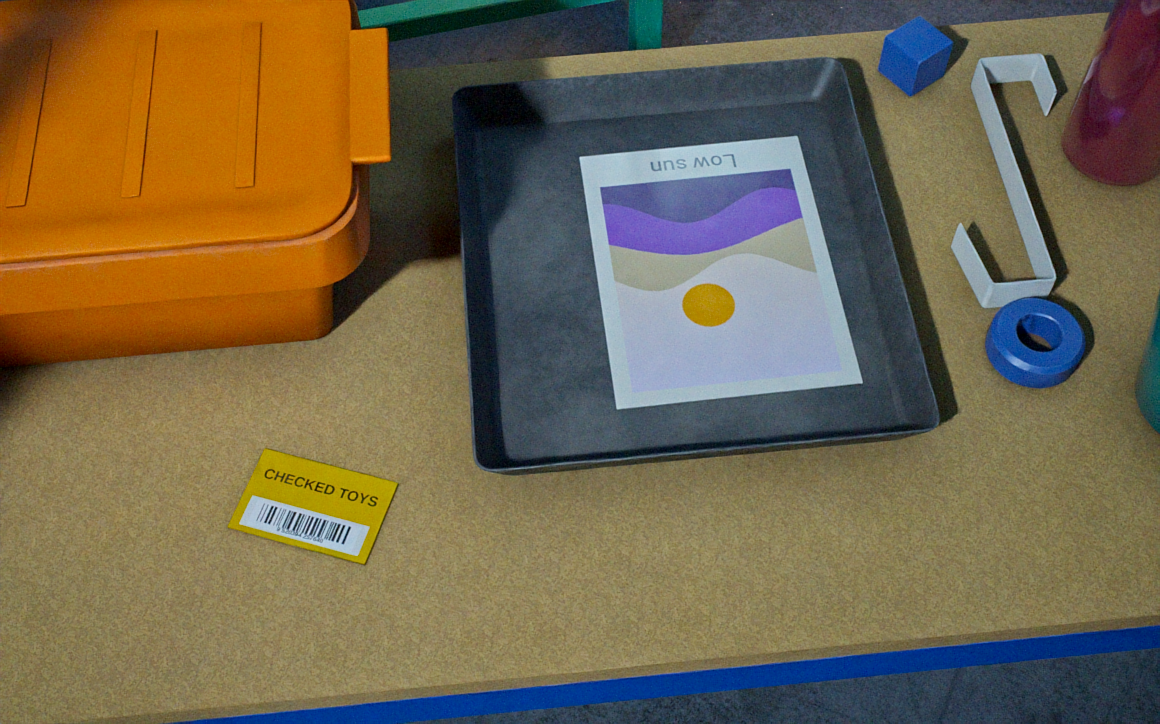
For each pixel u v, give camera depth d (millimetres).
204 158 735
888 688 953
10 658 744
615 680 753
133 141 741
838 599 756
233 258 712
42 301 727
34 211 717
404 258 889
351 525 783
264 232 706
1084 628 755
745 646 742
